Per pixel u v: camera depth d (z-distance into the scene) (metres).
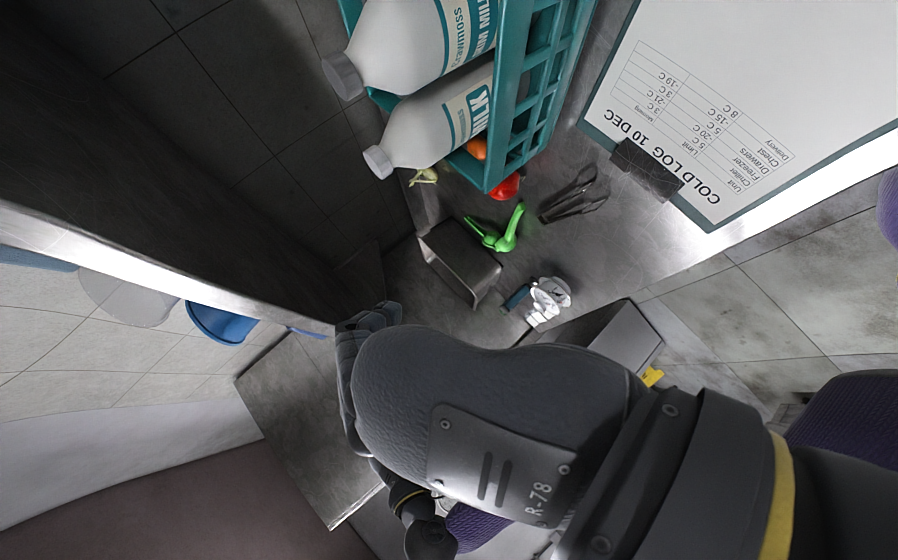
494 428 0.065
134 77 0.322
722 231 0.302
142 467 1.040
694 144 0.262
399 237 1.337
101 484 0.887
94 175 0.184
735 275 1.149
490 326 1.211
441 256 0.974
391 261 1.313
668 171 0.305
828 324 0.899
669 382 2.203
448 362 0.076
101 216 0.168
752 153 0.223
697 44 0.201
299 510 1.834
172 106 0.389
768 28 0.159
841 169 0.177
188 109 0.412
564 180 0.465
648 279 0.460
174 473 1.248
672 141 0.279
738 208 0.266
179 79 0.370
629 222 0.414
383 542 2.103
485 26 0.240
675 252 0.379
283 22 0.422
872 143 0.155
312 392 1.127
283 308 0.398
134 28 0.287
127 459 0.915
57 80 0.209
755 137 0.213
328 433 1.075
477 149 0.543
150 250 0.204
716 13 0.176
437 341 0.082
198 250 0.284
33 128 0.153
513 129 0.428
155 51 0.321
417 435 0.077
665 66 0.234
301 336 1.204
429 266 1.303
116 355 0.606
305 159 0.676
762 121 0.200
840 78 0.147
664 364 2.096
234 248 0.384
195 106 0.418
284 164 0.643
